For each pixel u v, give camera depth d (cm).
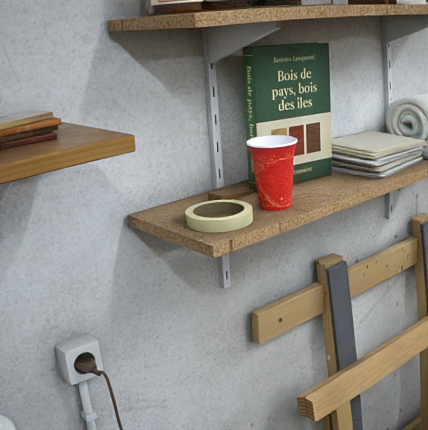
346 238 149.6
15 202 96.9
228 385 134.4
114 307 112.3
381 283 162.7
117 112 105.3
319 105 118.4
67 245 104.2
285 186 104.0
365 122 146.1
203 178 119.4
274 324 133.8
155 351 120.1
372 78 145.0
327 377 156.2
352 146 123.9
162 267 117.4
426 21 134.5
